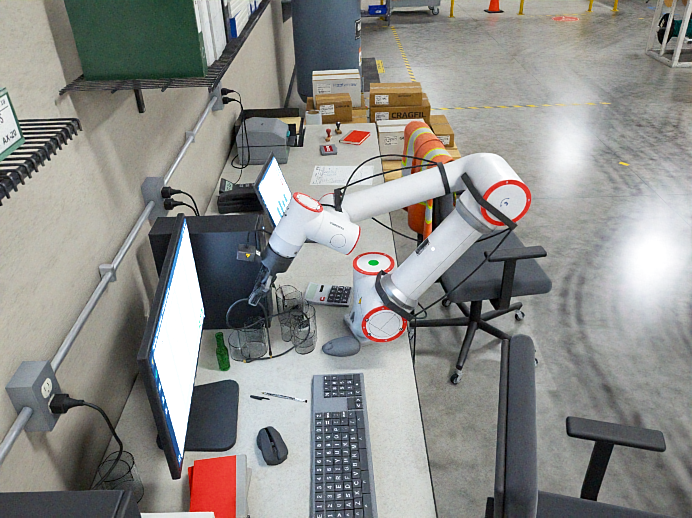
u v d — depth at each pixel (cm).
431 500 123.4
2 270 99.4
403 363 159.3
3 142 48.9
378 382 153.4
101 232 139.6
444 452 223.5
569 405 241.4
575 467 215.7
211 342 169.6
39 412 102.3
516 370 117.3
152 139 178.2
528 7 1021.2
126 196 156.0
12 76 104.1
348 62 509.8
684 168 434.0
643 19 899.8
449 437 229.5
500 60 719.6
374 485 125.2
